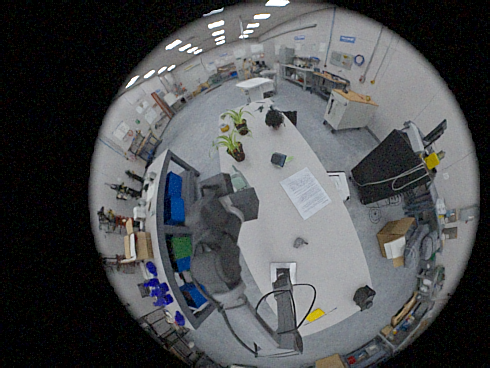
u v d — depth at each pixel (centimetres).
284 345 5.7
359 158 172.8
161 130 250.1
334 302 38.8
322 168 65.6
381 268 107.5
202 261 9.2
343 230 53.6
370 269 110.3
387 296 81.1
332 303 38.6
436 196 60.6
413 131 34.9
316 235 53.4
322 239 52.6
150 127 156.7
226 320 6.5
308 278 45.8
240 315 7.6
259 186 62.3
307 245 51.9
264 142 73.0
